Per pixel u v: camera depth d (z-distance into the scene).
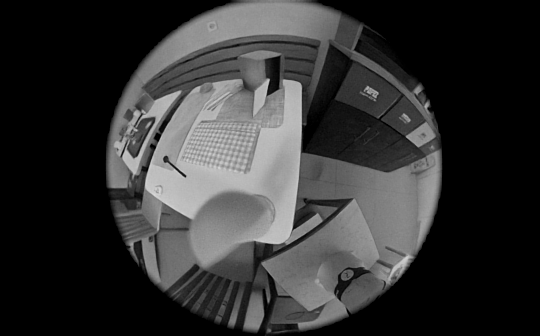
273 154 0.266
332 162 1.042
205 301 0.157
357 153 0.789
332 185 0.965
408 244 0.536
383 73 0.165
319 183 0.975
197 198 0.229
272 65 0.283
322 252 0.254
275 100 0.330
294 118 0.304
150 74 0.410
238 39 0.354
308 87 0.761
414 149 0.389
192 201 0.226
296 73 0.608
